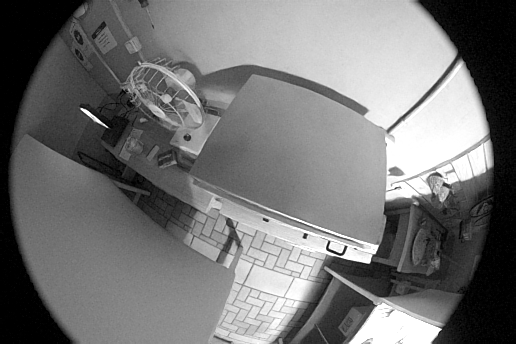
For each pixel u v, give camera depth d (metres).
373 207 0.221
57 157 0.262
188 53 0.369
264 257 1.284
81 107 0.337
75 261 0.102
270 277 1.222
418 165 0.325
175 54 0.377
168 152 0.575
